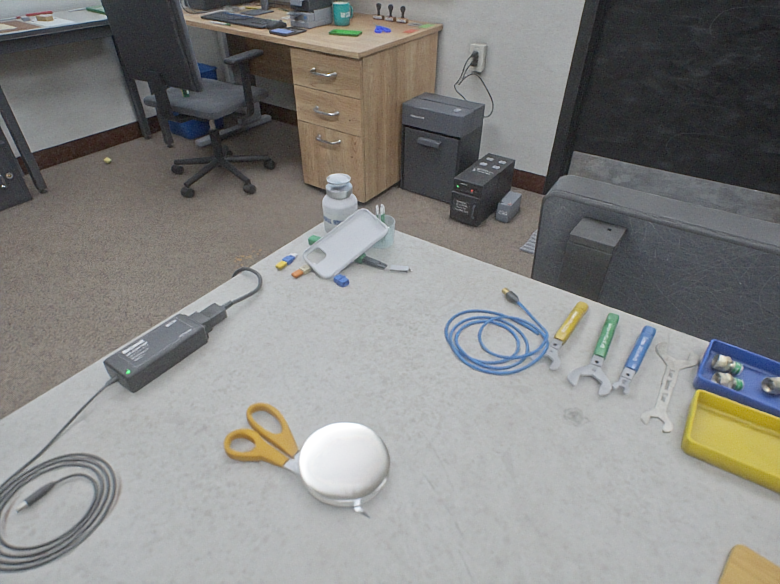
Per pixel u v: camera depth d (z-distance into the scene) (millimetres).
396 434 608
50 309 1988
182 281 2129
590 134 2532
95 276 2157
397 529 518
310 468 552
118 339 1853
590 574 486
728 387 648
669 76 2230
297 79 2451
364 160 2485
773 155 2163
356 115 2350
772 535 518
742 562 489
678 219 814
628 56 2279
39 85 2832
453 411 635
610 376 682
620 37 2262
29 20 2564
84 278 2146
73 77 2950
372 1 2768
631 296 942
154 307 1995
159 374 678
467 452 589
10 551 506
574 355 712
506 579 482
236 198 2712
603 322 767
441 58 2697
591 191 886
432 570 487
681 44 2153
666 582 482
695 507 539
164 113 2456
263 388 665
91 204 2654
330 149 2553
